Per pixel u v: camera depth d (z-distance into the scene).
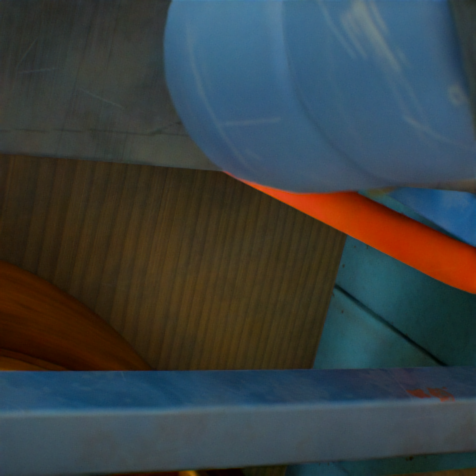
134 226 0.685
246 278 0.734
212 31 0.061
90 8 0.307
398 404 0.348
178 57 0.064
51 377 0.312
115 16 0.311
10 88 0.305
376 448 0.350
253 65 0.059
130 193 0.676
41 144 0.315
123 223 0.681
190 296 0.720
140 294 0.703
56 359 0.561
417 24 0.050
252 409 0.323
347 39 0.054
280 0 0.058
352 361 1.033
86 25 0.308
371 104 0.054
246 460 0.328
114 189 0.671
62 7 0.304
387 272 0.996
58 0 0.302
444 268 0.408
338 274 1.057
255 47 0.059
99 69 0.315
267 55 0.058
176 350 0.730
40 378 0.310
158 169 0.679
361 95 0.054
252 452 0.328
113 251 0.685
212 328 0.736
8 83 0.304
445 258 0.408
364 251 1.025
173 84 0.066
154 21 0.317
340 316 1.052
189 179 0.691
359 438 0.345
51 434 0.296
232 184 0.705
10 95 0.306
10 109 0.307
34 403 0.295
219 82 0.062
